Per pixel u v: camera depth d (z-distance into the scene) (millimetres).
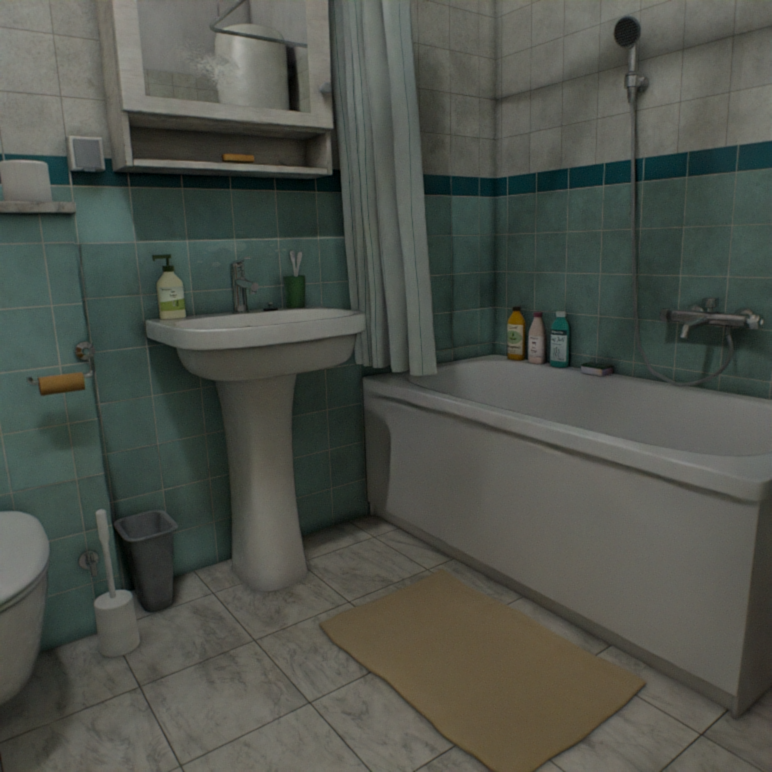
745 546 1254
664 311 1965
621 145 2080
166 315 1793
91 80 1647
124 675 1540
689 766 1220
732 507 1264
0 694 1206
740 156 1786
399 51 1756
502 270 2597
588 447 1519
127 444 1854
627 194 2091
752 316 1755
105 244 1732
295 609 1809
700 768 1214
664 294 2039
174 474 1954
